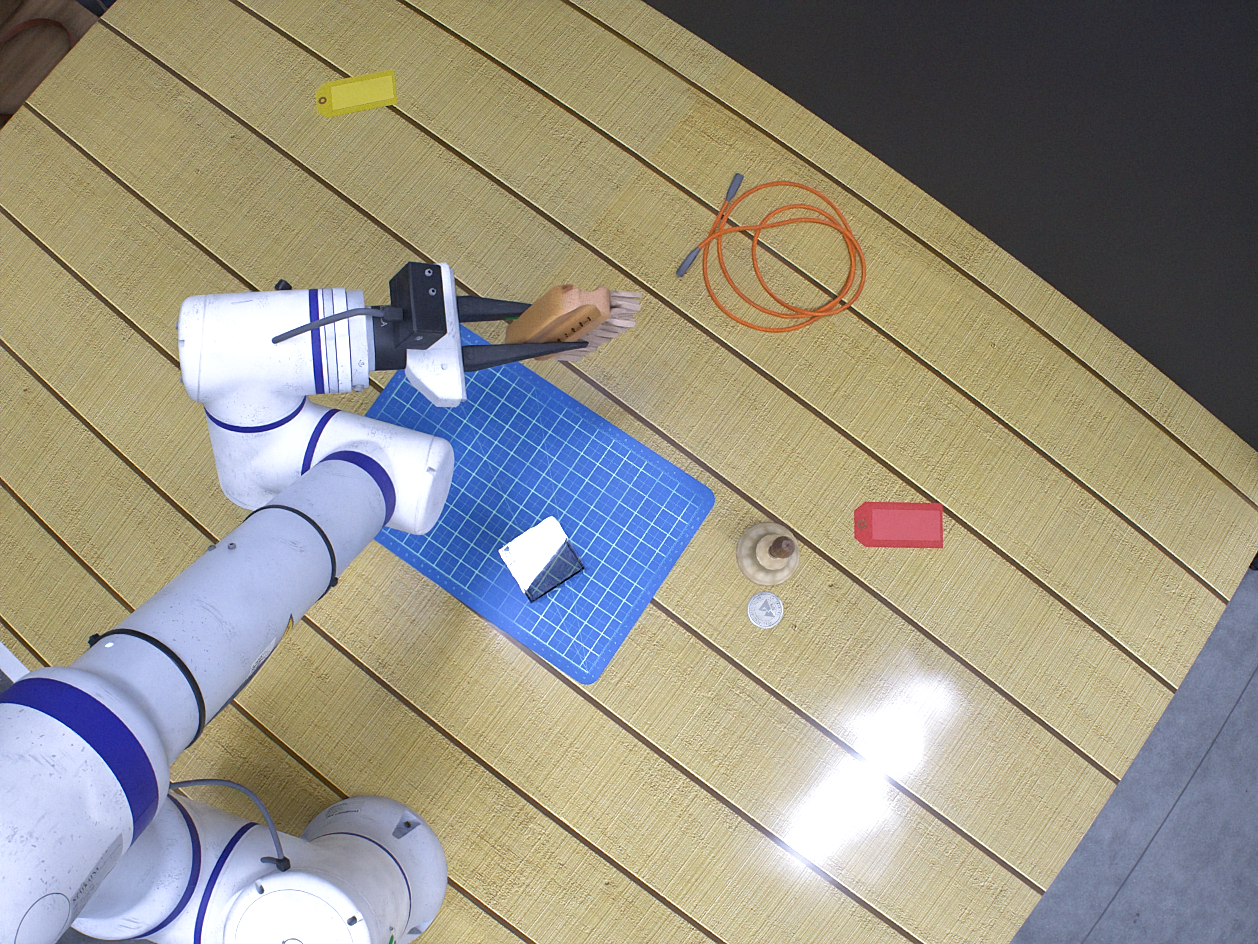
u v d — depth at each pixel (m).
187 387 0.789
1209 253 0.960
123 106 1.275
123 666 0.500
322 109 1.272
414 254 1.240
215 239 1.243
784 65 1.218
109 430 1.202
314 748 1.143
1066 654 1.167
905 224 1.252
